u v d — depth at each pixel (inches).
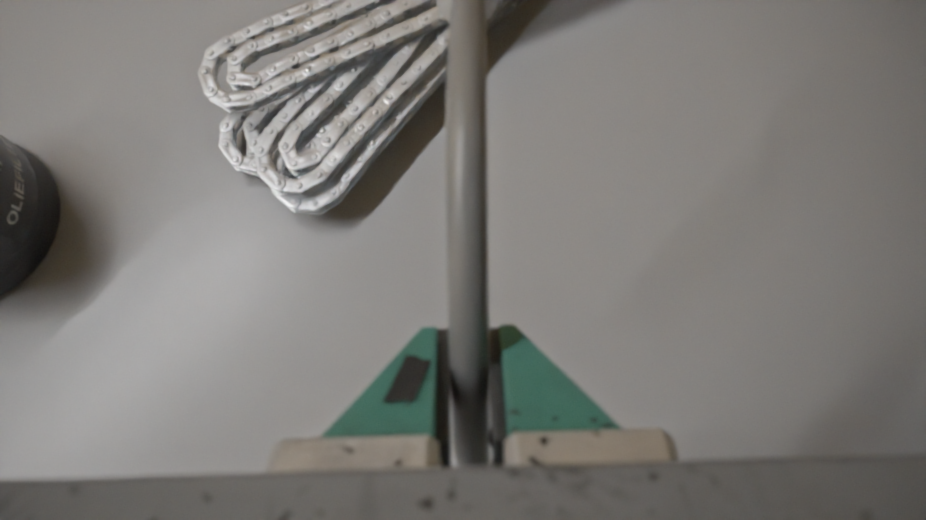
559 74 12.09
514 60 12.18
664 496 2.93
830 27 12.16
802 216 11.30
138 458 10.65
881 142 11.59
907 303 10.89
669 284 11.08
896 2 12.24
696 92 11.92
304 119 11.04
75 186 11.83
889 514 2.85
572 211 11.44
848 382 10.61
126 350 11.08
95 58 12.44
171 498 2.98
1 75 12.41
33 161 11.53
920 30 12.09
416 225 11.46
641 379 10.72
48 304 11.31
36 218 11.07
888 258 11.08
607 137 11.76
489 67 12.16
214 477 3.05
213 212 11.63
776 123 11.73
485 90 4.73
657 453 3.83
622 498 2.93
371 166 11.75
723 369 10.72
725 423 10.52
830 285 11.00
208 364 10.98
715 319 10.92
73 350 11.11
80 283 11.39
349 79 11.17
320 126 11.23
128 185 11.80
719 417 10.54
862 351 10.73
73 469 10.63
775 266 11.11
